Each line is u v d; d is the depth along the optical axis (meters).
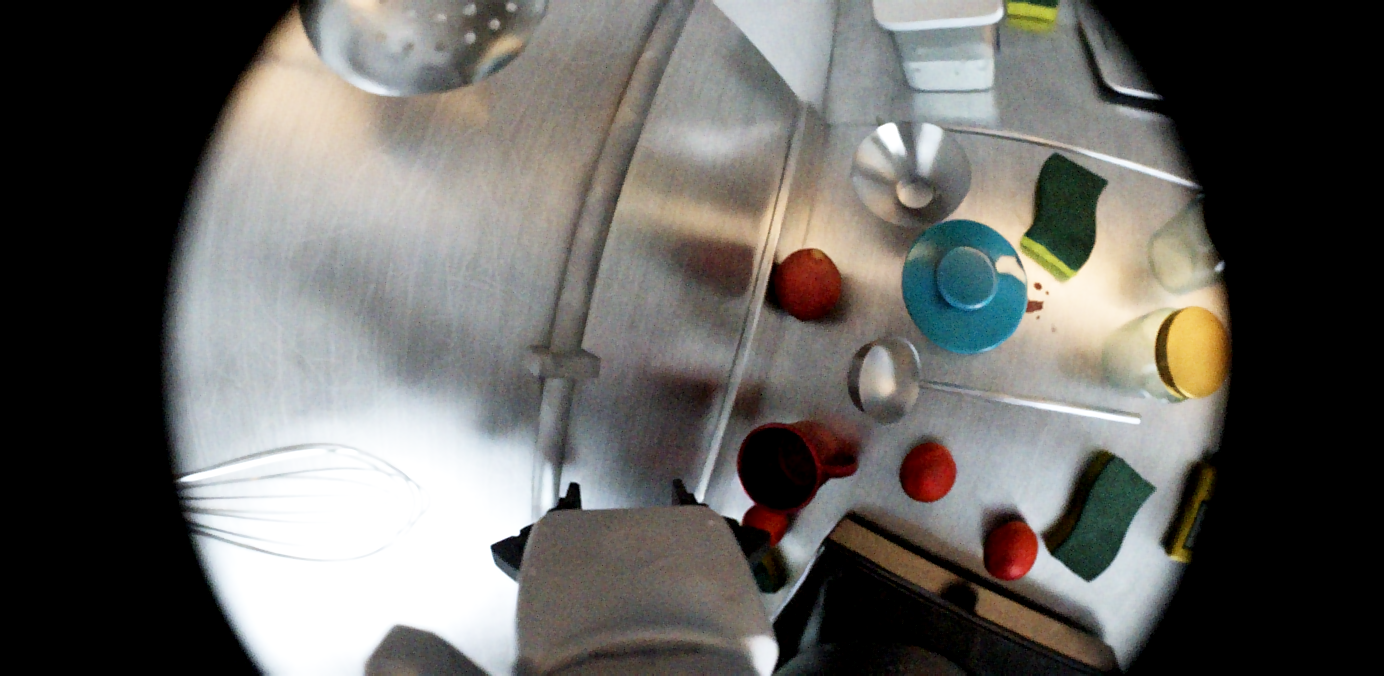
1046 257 0.187
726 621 0.086
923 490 0.231
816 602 0.256
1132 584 0.086
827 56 0.331
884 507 0.293
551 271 0.189
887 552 0.252
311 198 0.074
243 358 0.062
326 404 0.103
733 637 0.080
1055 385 0.187
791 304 0.317
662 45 0.158
